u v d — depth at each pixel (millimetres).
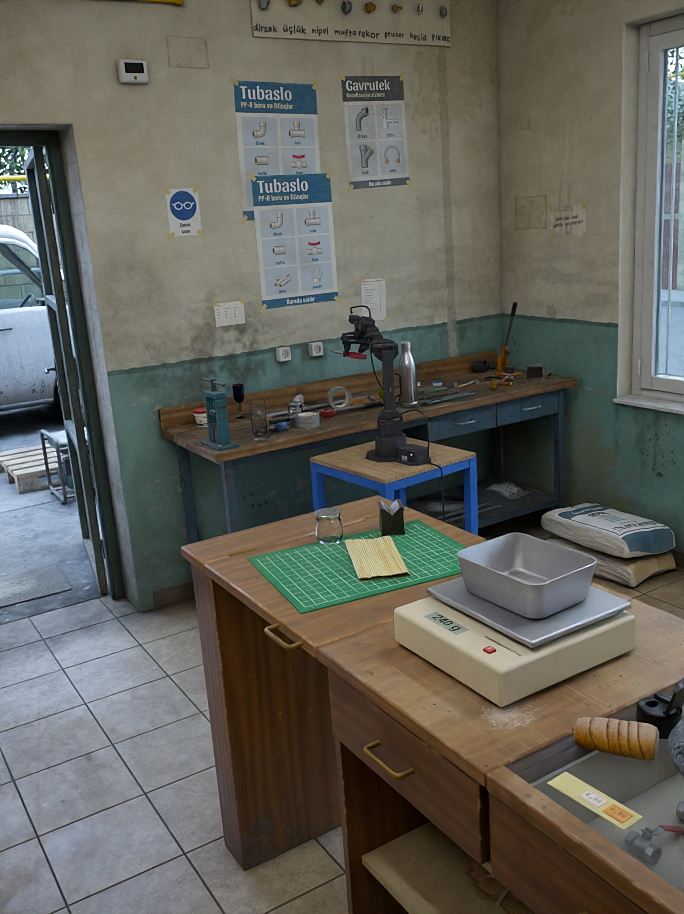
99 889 2356
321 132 4076
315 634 1716
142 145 3654
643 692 1435
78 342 3886
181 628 3866
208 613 2219
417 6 4202
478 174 4600
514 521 4896
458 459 3412
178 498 4050
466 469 3477
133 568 4007
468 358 4766
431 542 2144
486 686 1421
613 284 4159
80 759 2948
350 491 4558
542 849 1185
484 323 4817
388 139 4271
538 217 4487
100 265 3658
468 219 4622
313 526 2322
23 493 6092
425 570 1978
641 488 4255
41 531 5281
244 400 4099
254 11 3784
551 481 4785
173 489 4028
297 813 2442
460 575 1946
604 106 4004
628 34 3857
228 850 2470
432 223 4505
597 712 1388
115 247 3677
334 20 3989
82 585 4421
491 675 1403
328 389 4331
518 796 1205
